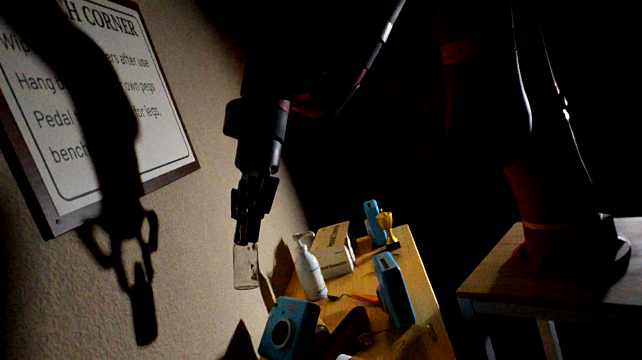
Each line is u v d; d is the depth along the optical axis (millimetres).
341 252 1245
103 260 567
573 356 1821
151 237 688
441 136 2388
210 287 833
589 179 837
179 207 806
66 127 561
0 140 469
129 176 664
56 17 610
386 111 2379
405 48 2308
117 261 593
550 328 1151
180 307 711
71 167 548
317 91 813
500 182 2419
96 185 583
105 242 581
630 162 2354
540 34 798
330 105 838
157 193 745
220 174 1058
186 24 1143
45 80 550
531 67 798
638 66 2172
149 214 702
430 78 2330
